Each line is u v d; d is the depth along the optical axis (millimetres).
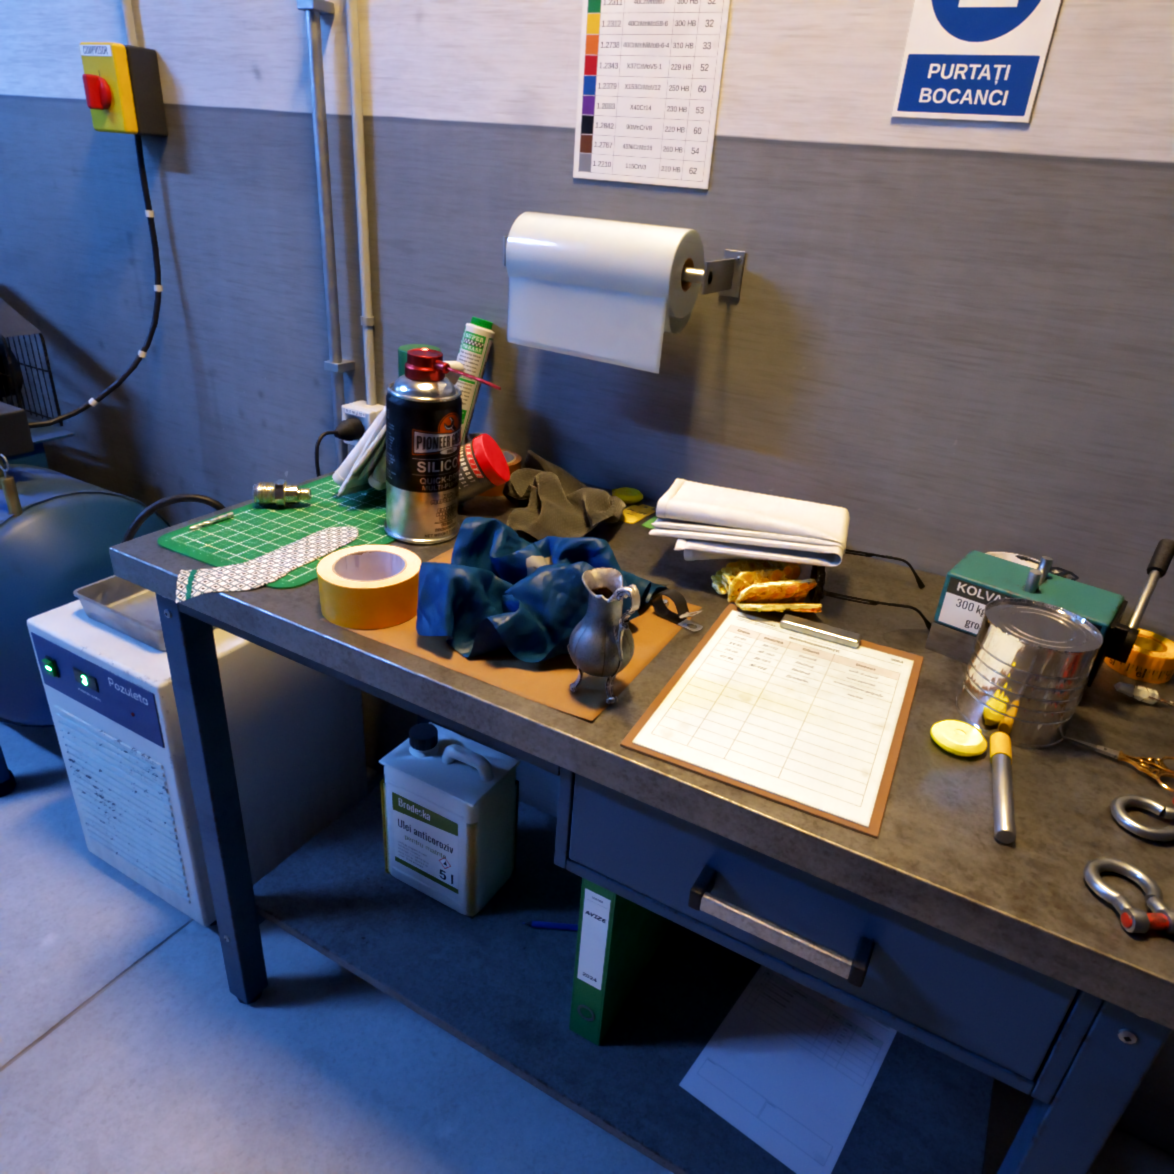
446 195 1301
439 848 1314
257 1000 1407
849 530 1177
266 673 1447
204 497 1574
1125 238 906
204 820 1221
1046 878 633
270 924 1546
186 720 1140
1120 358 947
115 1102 1242
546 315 1139
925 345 1042
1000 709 781
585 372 1293
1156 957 573
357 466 1136
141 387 1859
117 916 1537
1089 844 671
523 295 1145
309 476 1692
